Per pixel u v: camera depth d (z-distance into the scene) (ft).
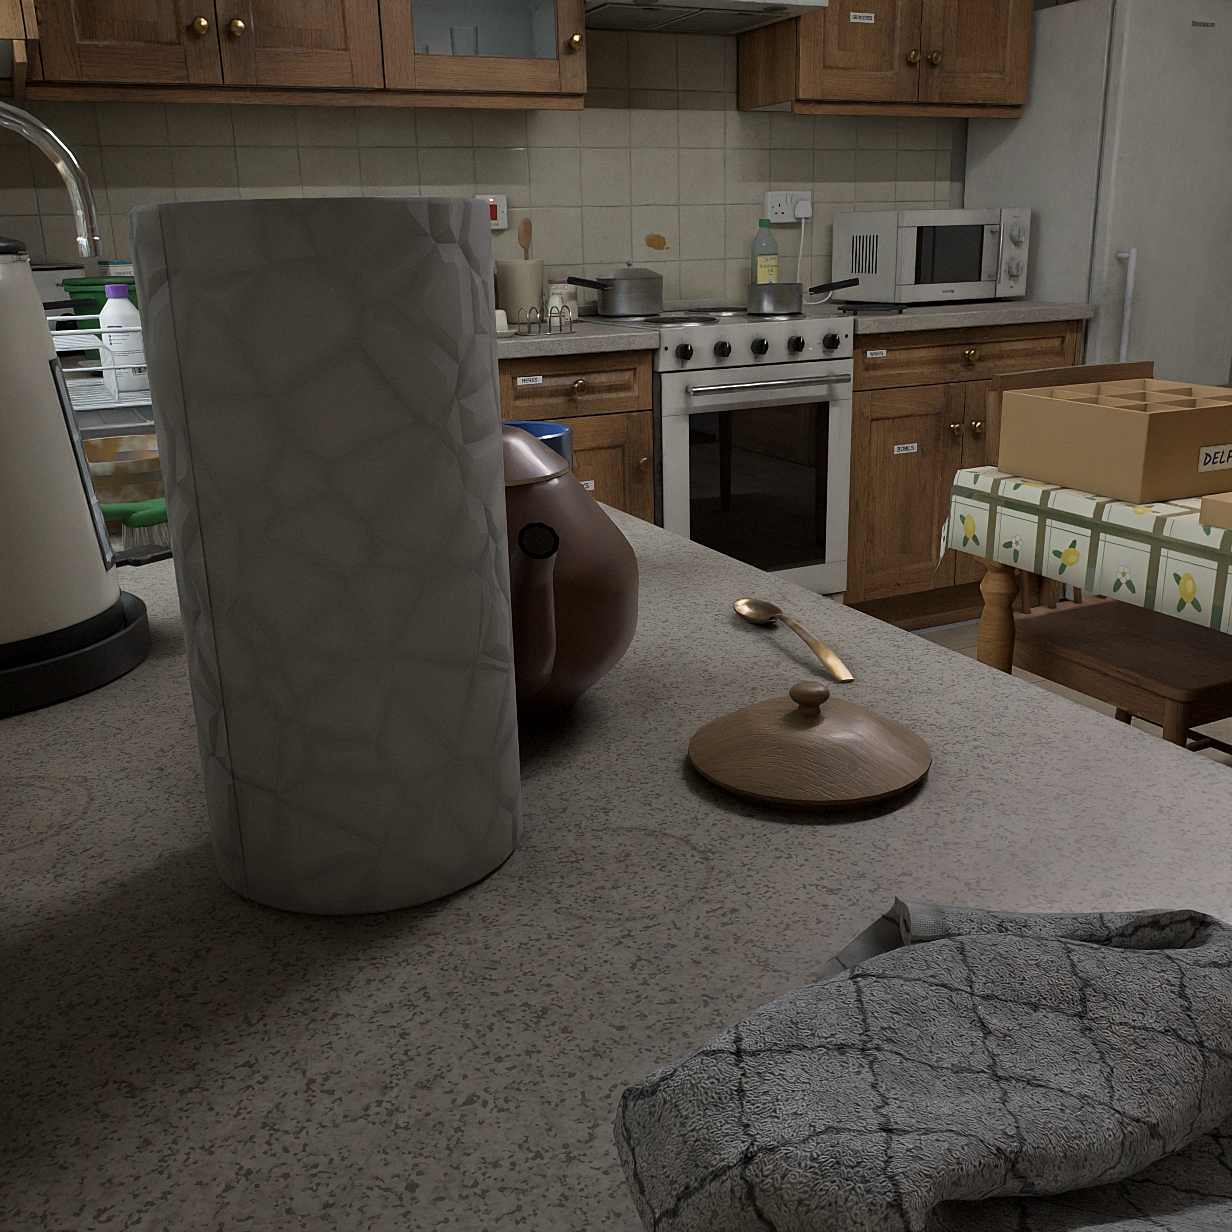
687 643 2.198
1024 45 11.320
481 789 1.373
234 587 1.239
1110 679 6.481
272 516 1.202
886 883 1.375
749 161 11.552
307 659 1.244
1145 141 10.924
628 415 9.546
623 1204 0.930
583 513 1.789
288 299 1.139
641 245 11.304
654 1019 1.148
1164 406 5.755
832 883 1.378
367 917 1.334
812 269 12.146
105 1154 0.995
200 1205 0.940
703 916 1.318
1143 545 5.426
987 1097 0.809
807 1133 0.766
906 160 12.286
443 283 1.203
